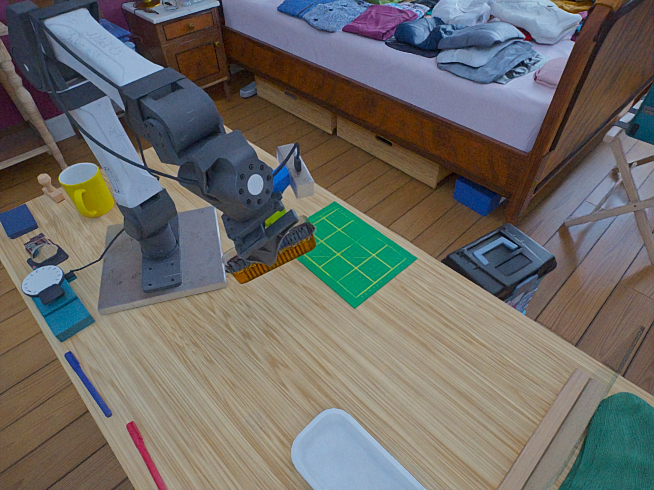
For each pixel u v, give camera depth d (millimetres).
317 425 581
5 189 2230
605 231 1940
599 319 1609
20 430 1352
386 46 1918
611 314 1624
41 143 2175
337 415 589
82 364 679
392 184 2205
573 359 671
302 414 617
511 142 1666
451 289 773
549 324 1597
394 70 1895
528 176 1626
